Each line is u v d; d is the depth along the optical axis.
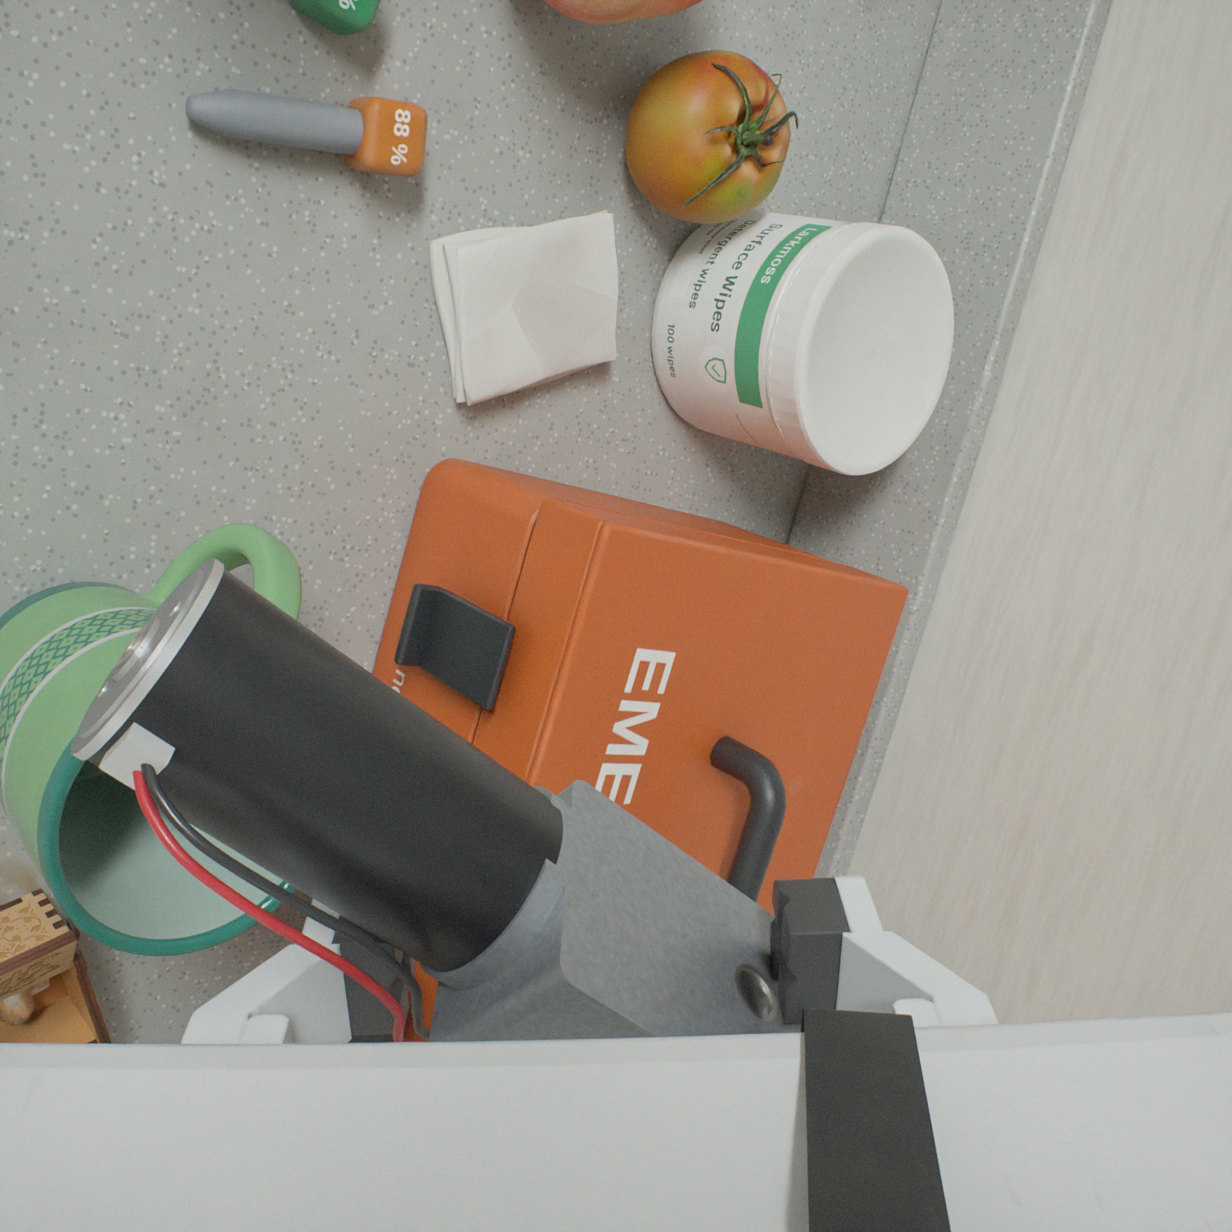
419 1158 0.133
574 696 0.430
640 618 0.440
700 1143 0.136
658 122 0.476
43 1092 0.141
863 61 0.592
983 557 0.600
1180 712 0.527
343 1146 0.135
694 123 0.472
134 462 0.416
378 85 0.432
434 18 0.438
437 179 0.460
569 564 0.427
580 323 0.509
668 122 0.474
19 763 0.340
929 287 0.532
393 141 0.418
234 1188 0.129
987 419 0.596
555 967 0.166
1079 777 0.557
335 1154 0.134
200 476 0.434
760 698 0.501
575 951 0.169
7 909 0.428
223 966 0.504
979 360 0.587
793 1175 0.132
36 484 0.396
